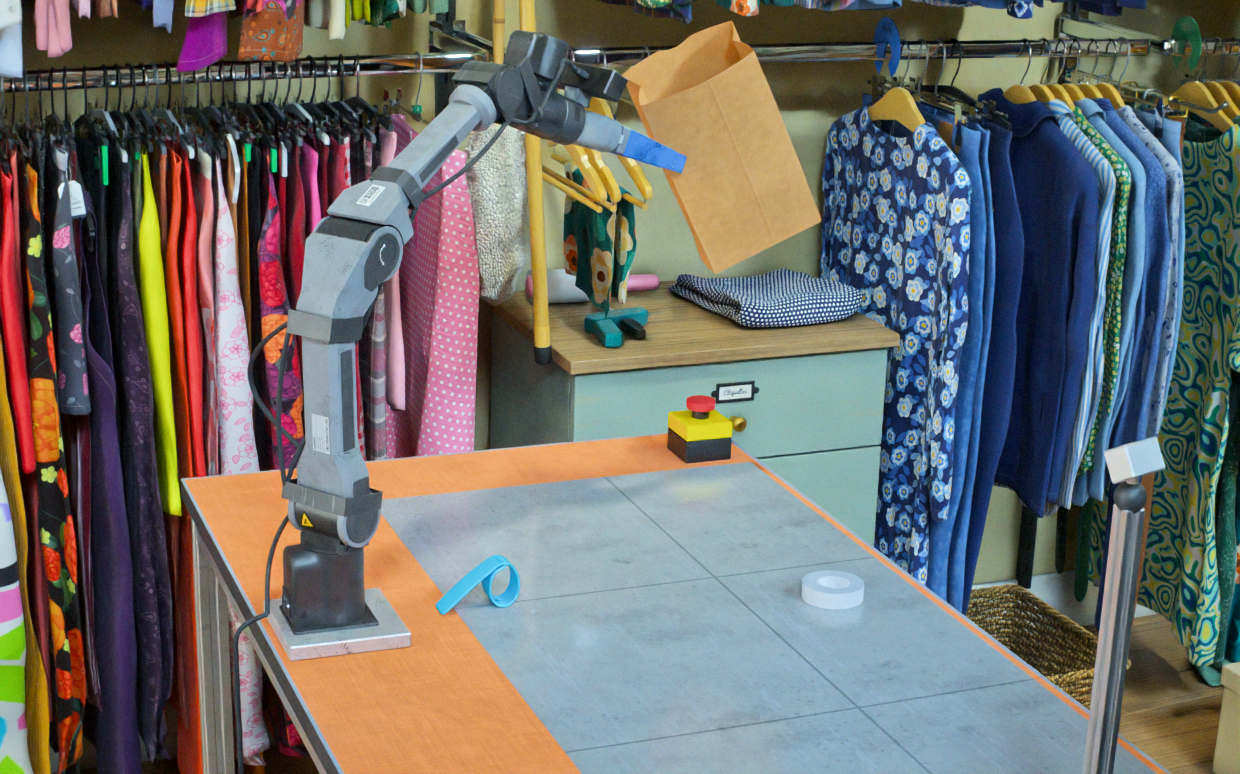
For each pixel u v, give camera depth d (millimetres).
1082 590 3970
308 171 2937
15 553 2847
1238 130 3531
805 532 2653
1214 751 3707
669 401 3275
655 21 3537
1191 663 3770
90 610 2994
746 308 3347
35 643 2911
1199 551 3739
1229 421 3706
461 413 3093
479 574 2385
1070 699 2203
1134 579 1735
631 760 2048
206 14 2718
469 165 2311
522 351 3422
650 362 3227
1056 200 3407
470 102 2324
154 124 2992
